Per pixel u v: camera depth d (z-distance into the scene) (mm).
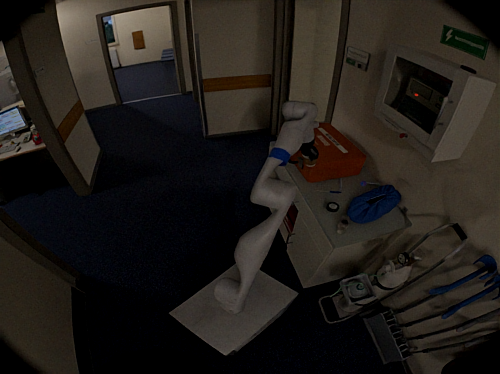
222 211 2241
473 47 514
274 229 711
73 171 2103
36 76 1373
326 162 1282
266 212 2229
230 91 2646
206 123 2923
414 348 1066
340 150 1364
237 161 2759
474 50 517
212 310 1019
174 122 3452
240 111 2891
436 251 991
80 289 1609
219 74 2446
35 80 1365
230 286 797
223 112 2853
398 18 771
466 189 787
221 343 896
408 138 847
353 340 1347
